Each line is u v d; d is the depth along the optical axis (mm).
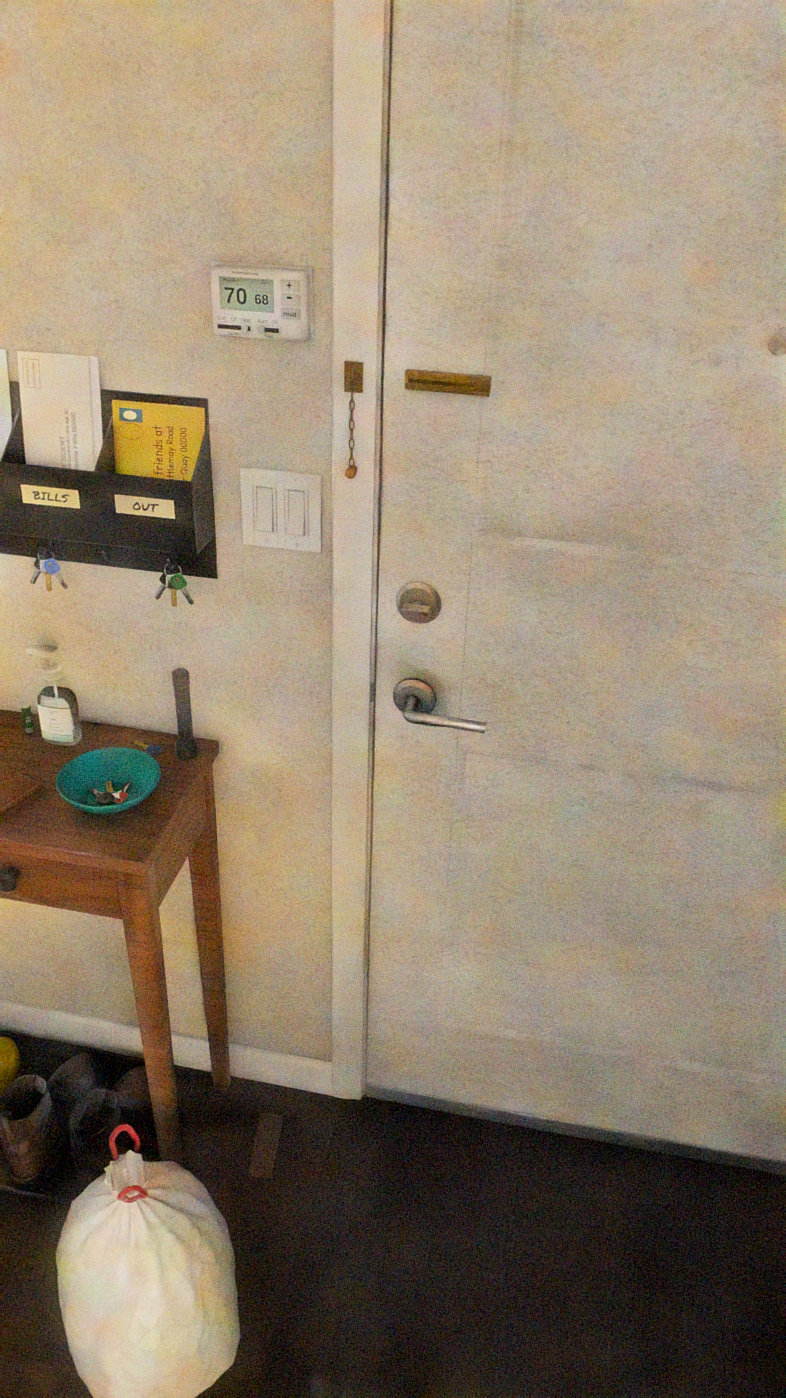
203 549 1609
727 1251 1919
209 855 1844
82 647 1749
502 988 1950
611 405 1387
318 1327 1790
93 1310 1532
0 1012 2261
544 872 1796
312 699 1710
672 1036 1926
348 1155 2064
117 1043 2233
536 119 1241
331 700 1703
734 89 1184
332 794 1784
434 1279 1864
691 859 1722
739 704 1563
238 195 1345
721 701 1566
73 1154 1908
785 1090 1934
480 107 1241
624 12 1169
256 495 1544
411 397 1431
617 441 1409
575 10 1178
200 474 1500
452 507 1498
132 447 1535
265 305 1383
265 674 1704
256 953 2029
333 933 1942
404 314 1378
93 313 1461
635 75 1196
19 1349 1745
